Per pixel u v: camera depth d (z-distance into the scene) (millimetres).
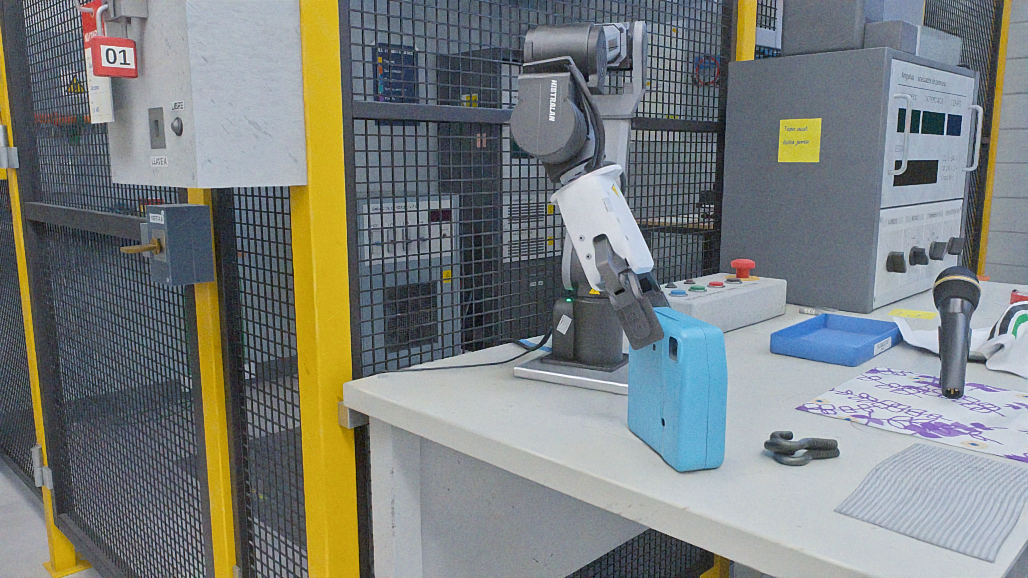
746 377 964
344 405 949
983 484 645
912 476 661
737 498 622
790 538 557
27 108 1813
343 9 927
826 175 1365
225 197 1122
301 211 927
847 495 627
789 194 1417
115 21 882
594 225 699
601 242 692
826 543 550
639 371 740
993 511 595
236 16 827
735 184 1491
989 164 2972
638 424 748
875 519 583
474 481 1045
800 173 1398
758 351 1093
